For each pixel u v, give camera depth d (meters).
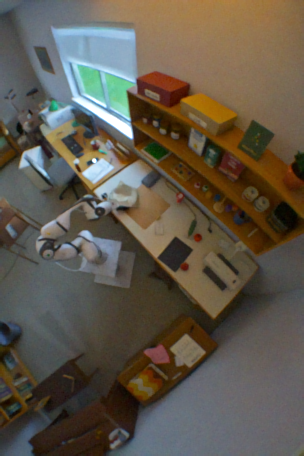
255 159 0.689
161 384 1.267
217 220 1.566
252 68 0.503
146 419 1.105
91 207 1.169
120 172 1.795
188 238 1.540
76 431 0.938
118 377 1.373
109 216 2.440
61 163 2.241
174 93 0.754
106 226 2.413
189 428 0.738
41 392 1.266
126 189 1.620
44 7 0.830
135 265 2.229
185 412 0.923
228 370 1.069
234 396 0.775
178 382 1.427
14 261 2.243
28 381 1.587
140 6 0.524
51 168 2.225
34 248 2.312
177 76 0.802
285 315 1.080
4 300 2.039
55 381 1.327
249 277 1.415
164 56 0.739
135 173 1.787
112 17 0.667
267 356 0.880
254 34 0.380
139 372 1.394
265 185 0.871
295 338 0.801
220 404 0.789
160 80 0.777
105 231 2.389
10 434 0.900
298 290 1.174
